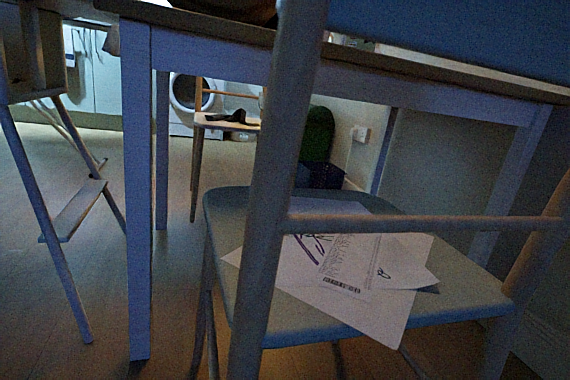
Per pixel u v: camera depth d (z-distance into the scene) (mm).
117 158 2096
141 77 511
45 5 733
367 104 1743
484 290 384
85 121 2762
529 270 356
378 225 245
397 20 180
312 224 226
